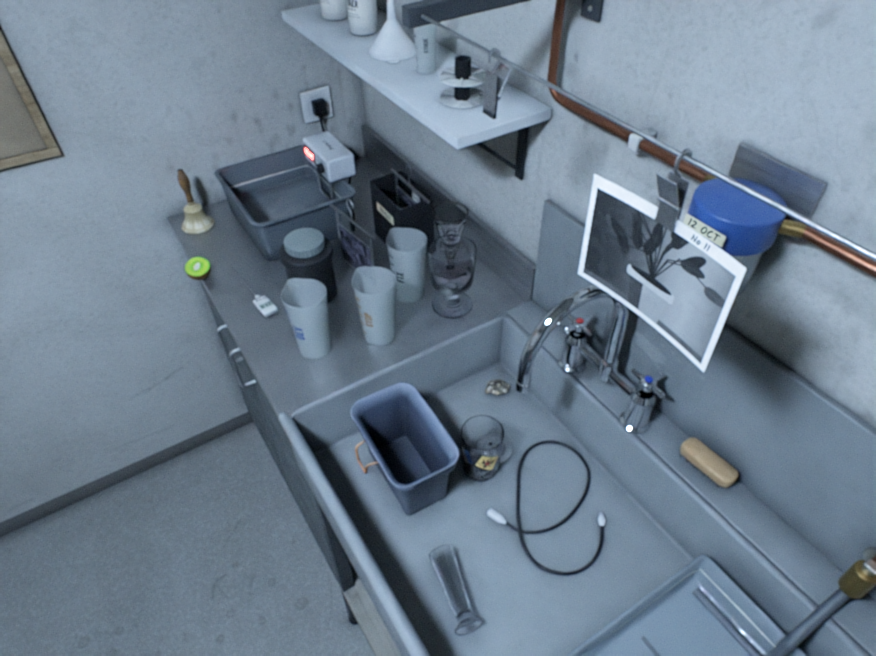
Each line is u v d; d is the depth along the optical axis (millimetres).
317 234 1317
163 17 1372
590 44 957
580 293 918
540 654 970
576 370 1199
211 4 1407
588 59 972
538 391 1315
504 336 1350
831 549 919
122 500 2055
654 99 894
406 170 1647
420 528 1123
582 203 1115
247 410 2230
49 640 1747
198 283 1812
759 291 868
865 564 821
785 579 912
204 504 2040
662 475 1055
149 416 2006
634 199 586
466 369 1357
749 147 792
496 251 1408
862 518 853
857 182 703
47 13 1261
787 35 706
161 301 1782
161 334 1847
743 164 804
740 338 914
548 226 1204
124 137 1472
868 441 799
